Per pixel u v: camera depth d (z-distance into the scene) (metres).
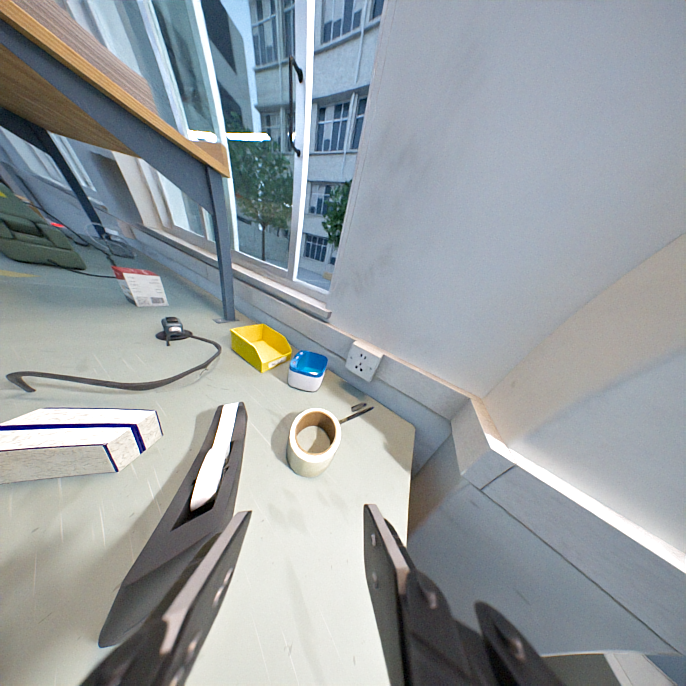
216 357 0.394
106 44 0.900
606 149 0.223
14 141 1.904
